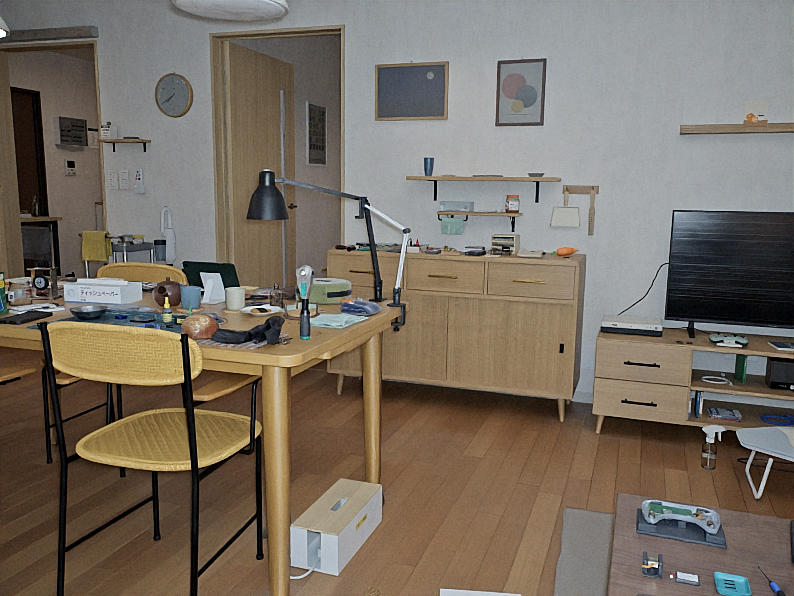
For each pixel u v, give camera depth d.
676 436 3.219
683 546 1.394
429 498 2.531
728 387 3.055
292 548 2.057
